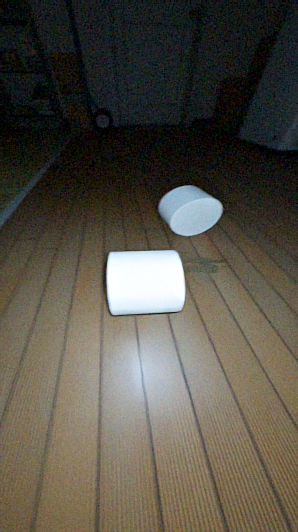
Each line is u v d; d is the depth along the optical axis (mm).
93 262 414
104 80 1859
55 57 1494
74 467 186
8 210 593
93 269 398
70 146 1350
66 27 1559
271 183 812
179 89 2070
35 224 533
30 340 281
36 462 188
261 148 1375
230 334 292
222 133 1853
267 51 1368
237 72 1910
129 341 282
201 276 386
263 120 1236
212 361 262
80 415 216
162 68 1920
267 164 1045
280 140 1129
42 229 513
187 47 1807
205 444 199
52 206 620
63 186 757
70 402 225
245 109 1735
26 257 424
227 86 1853
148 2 1566
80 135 1726
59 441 200
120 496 173
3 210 592
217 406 224
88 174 876
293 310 326
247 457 192
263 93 1210
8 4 1438
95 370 252
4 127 2081
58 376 246
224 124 1984
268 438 203
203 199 396
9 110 1850
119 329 296
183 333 292
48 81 1673
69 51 1673
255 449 197
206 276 386
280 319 313
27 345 276
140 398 229
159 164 1019
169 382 242
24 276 380
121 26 1658
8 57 1540
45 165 976
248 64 1867
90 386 238
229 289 361
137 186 767
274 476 183
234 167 992
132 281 225
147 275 228
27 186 750
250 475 183
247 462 190
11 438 201
